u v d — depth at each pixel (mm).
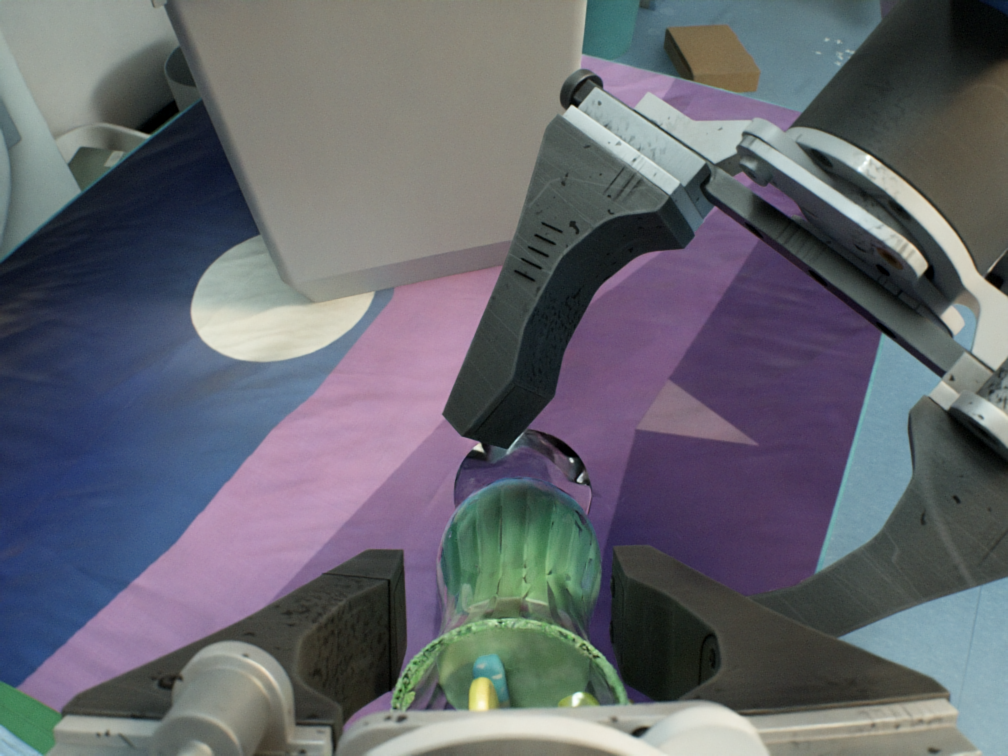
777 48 2564
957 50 145
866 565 148
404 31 518
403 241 674
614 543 570
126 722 104
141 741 101
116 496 598
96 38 1806
